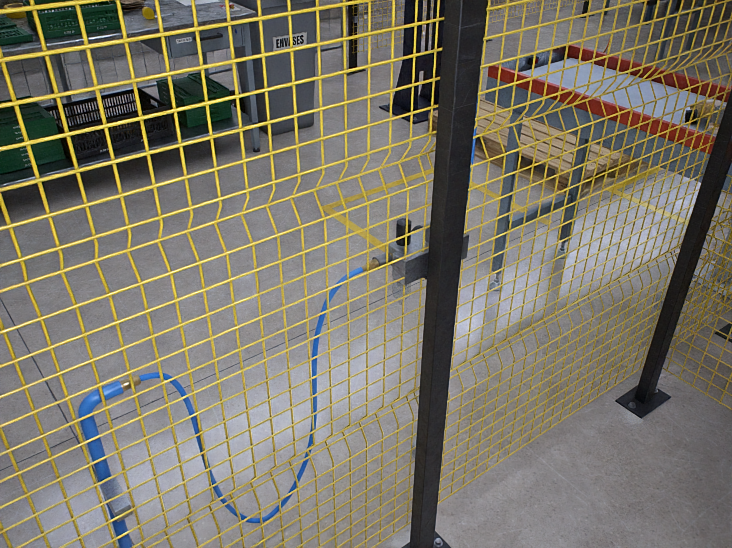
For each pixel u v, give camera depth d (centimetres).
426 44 474.1
